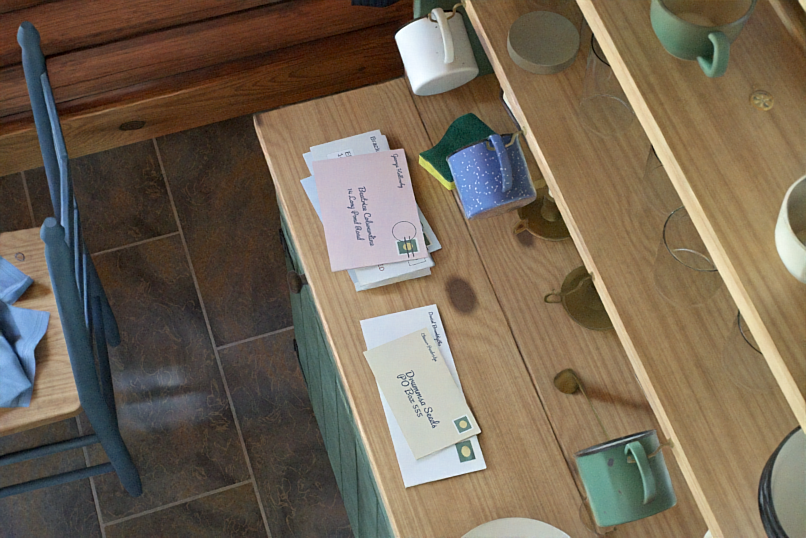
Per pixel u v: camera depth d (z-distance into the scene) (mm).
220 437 2518
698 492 1198
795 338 963
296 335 2338
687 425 1229
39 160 2812
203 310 2662
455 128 1788
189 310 2660
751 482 1201
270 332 2639
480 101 1846
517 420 1596
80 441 2191
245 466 2489
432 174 1776
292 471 2485
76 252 1847
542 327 1663
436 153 1766
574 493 1549
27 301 2155
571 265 1710
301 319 2141
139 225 2762
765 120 1066
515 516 1533
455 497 1544
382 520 1766
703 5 1110
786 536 1081
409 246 1708
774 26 1117
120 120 2785
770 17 1123
